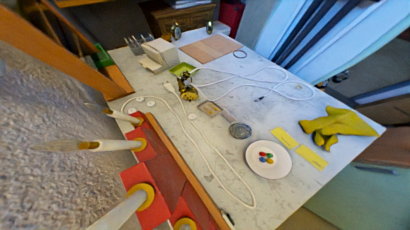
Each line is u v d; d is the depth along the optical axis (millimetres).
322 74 346
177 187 147
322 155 254
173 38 464
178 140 265
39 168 119
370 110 1075
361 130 278
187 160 244
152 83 352
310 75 377
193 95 287
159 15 919
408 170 289
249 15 1147
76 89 270
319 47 303
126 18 1155
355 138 275
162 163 159
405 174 284
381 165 337
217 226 171
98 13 1031
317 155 251
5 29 129
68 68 194
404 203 235
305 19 271
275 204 210
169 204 107
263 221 198
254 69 392
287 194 217
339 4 227
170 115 298
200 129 280
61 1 630
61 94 218
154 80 359
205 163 242
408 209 224
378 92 1073
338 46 273
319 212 299
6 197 91
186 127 282
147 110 304
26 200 98
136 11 1143
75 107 226
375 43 232
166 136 251
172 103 317
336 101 329
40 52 160
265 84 358
